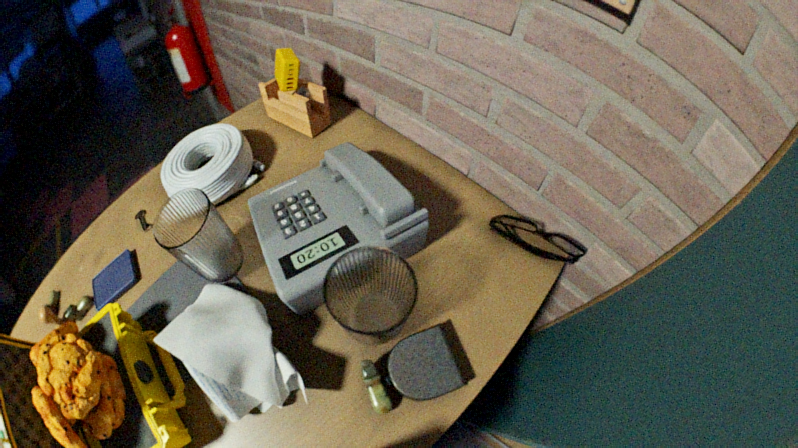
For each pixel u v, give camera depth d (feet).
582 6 0.623
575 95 0.862
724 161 0.530
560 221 1.281
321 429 0.851
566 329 1.432
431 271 1.236
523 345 1.950
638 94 0.681
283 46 1.976
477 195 1.481
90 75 9.928
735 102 0.404
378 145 1.637
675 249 0.818
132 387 0.625
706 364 0.355
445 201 1.446
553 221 1.314
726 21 0.286
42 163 5.529
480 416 1.504
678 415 0.336
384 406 0.867
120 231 1.199
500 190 1.453
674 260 0.786
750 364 0.216
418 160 1.590
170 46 2.968
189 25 3.353
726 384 0.255
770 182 0.343
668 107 0.620
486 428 1.283
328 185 1.305
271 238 1.086
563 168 1.102
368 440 0.844
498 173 1.391
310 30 1.621
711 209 0.644
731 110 0.430
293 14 1.612
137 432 0.533
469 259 1.278
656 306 0.742
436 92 1.334
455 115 1.339
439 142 1.547
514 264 1.275
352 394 0.938
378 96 1.652
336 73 1.776
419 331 1.073
